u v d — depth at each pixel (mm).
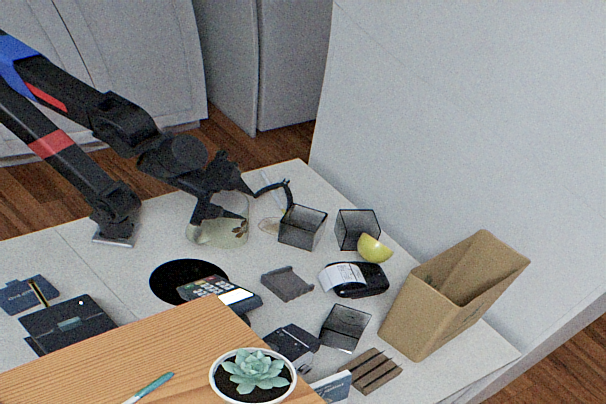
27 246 1069
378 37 976
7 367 952
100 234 1094
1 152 1887
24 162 2025
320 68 2191
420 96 995
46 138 900
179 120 2153
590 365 2204
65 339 895
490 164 989
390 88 1033
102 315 933
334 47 1067
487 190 1035
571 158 865
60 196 1999
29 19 1679
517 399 2048
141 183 2111
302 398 695
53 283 1046
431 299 948
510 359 1213
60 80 787
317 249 1230
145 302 1072
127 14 1767
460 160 1033
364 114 1130
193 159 818
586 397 2126
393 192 1232
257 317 1114
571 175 886
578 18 735
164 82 1977
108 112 786
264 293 1145
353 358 1122
